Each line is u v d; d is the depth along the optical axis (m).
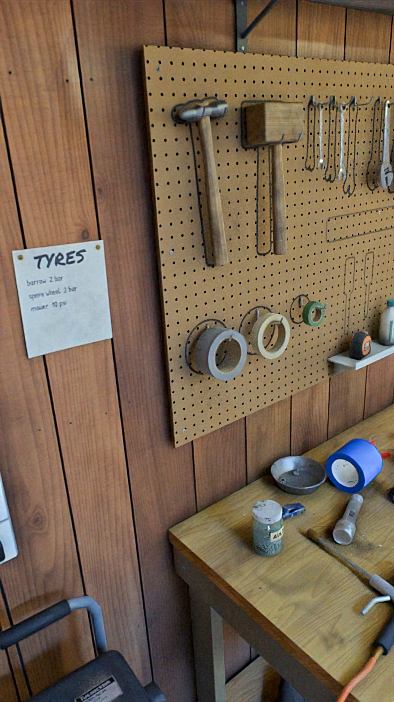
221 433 1.297
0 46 0.775
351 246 1.384
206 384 1.184
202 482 1.300
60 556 1.087
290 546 1.187
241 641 1.597
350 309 1.455
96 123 0.896
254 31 1.048
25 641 1.088
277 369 1.326
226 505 1.335
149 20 0.907
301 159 1.186
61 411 0.999
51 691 0.928
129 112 0.928
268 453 1.436
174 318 1.077
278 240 1.126
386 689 0.867
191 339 1.121
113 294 1.004
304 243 1.266
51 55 0.823
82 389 1.016
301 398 1.465
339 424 1.623
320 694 0.939
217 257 1.068
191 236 1.050
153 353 1.101
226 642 1.548
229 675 1.605
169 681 1.426
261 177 1.125
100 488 1.106
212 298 1.128
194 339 1.126
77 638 1.176
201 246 1.072
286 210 1.198
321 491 1.367
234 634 1.563
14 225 0.855
